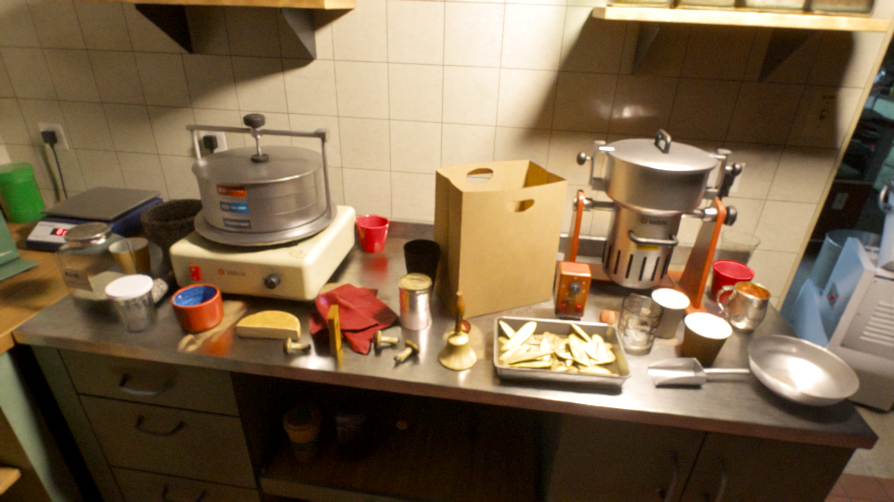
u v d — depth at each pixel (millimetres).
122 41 1396
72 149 1585
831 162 1275
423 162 1436
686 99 1256
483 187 1236
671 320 1089
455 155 1413
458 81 1317
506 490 1217
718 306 1249
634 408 923
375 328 1107
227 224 1134
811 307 2405
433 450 1320
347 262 1397
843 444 891
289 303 1202
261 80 1392
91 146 1570
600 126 1318
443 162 1427
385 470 1259
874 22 940
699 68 1219
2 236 1277
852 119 1221
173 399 1135
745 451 963
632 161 1008
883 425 2042
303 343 1065
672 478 971
